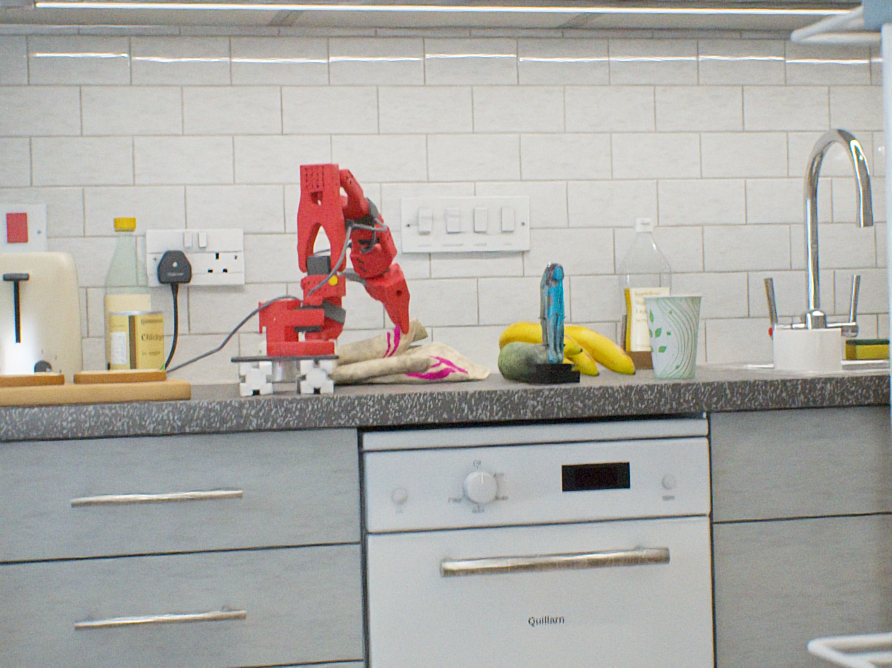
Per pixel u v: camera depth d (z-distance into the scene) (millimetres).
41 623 2210
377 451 2307
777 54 3031
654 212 2984
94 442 2223
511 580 2326
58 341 2430
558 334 2421
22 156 2761
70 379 2440
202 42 2820
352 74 2872
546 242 2943
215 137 2825
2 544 2199
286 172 2850
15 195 2759
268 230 2844
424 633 2301
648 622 2366
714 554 2401
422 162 2898
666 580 2372
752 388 2370
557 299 2421
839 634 2441
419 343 2897
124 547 2232
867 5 1140
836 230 3055
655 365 2495
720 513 2403
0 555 2199
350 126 2872
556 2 2681
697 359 3001
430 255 2901
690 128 2997
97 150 2785
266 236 2843
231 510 2260
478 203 2909
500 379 2639
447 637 2307
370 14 2761
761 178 3025
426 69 2899
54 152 2771
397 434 2295
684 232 2995
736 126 3015
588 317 2959
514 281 2932
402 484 2290
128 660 2233
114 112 2791
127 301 2648
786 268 3035
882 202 3073
